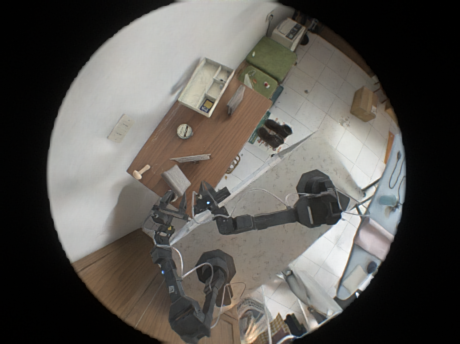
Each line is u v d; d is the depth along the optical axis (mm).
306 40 1641
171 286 449
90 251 896
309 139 839
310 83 1727
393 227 754
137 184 1024
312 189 742
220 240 802
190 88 750
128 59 437
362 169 1684
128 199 1026
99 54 335
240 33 949
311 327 1569
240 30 920
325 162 834
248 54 1255
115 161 689
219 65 743
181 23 510
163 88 685
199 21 578
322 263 1619
